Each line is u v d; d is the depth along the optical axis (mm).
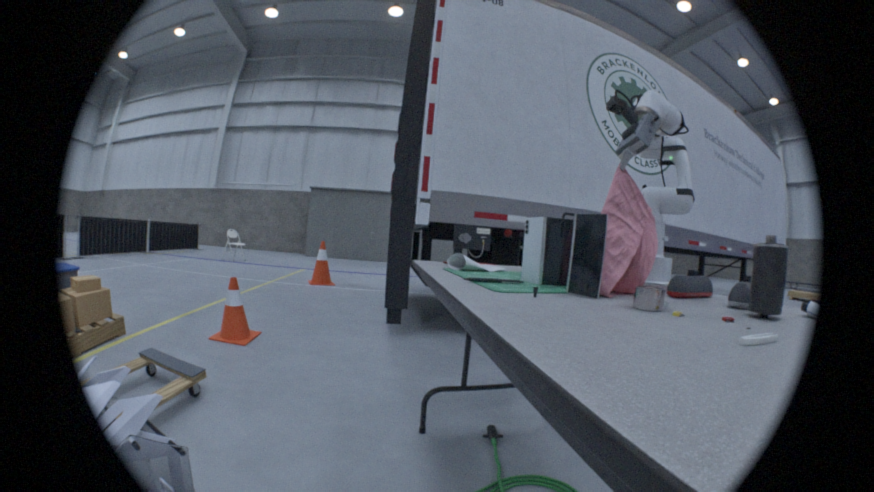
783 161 7787
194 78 9977
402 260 2239
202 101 10180
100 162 8791
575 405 140
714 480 52
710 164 2876
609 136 2534
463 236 2266
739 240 3061
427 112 2234
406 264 2244
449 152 2276
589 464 149
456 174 2289
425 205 2252
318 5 8726
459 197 2293
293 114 11062
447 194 2277
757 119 8973
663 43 8195
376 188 11757
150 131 9592
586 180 2489
